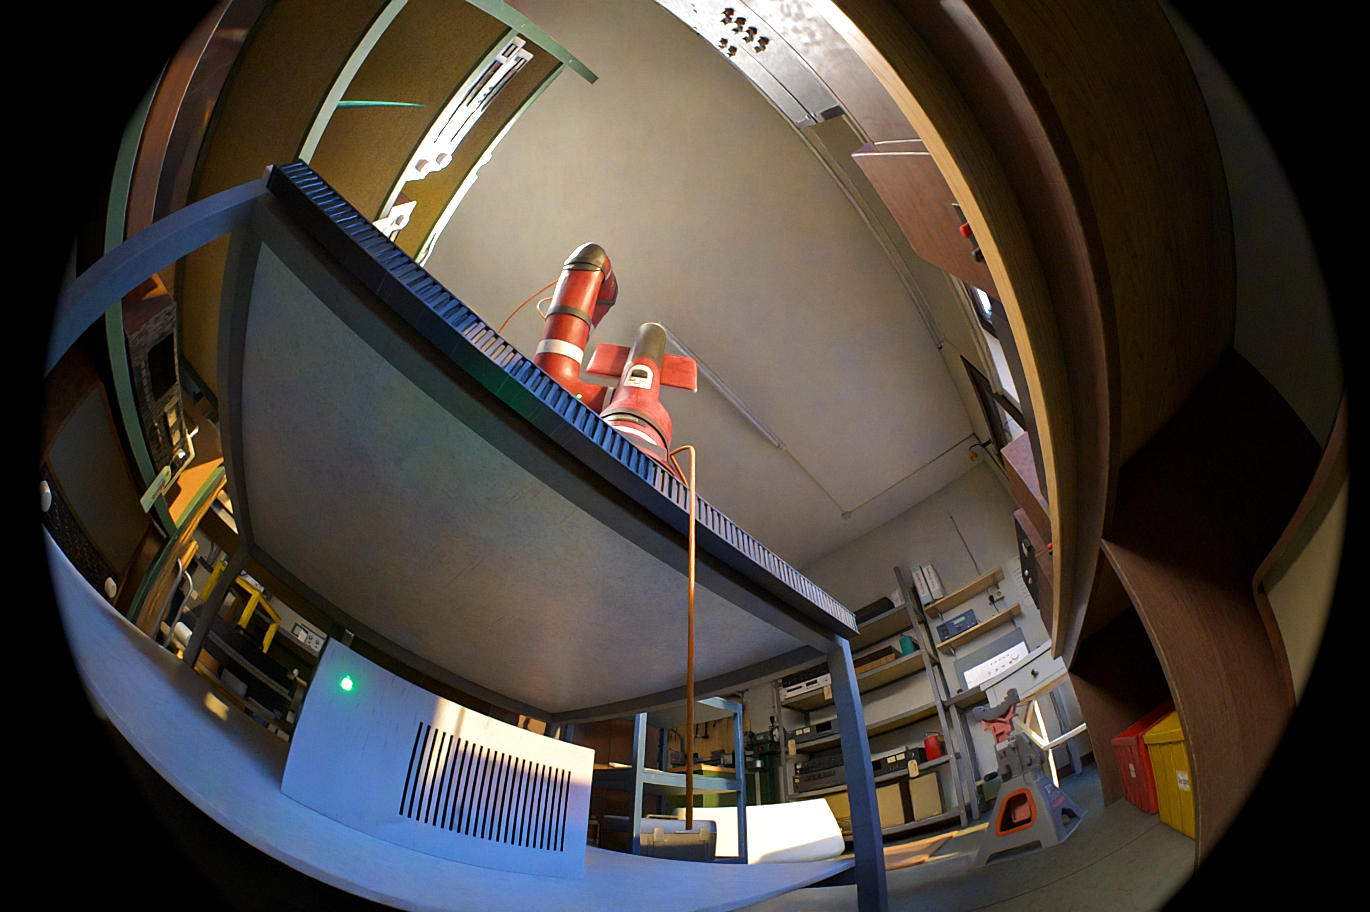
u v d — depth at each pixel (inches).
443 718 13.51
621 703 38.76
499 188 72.05
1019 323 9.13
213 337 18.15
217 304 16.38
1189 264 5.76
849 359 99.51
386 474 18.40
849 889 27.43
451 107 22.16
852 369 101.28
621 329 95.31
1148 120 3.26
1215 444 7.41
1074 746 42.02
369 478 18.64
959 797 53.22
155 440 9.24
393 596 27.38
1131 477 11.49
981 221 7.45
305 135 10.68
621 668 32.57
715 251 83.54
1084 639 29.39
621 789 49.36
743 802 45.86
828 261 83.96
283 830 2.75
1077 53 3.12
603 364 35.68
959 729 66.19
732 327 95.03
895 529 133.77
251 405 15.12
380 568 24.67
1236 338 6.33
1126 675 22.26
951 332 71.45
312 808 5.85
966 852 26.92
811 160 69.63
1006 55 3.11
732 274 86.85
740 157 70.12
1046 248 6.78
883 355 98.34
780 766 104.24
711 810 61.16
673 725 63.98
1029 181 5.59
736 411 109.96
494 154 66.79
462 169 37.09
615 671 33.13
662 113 63.99
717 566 20.57
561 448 16.42
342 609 31.48
